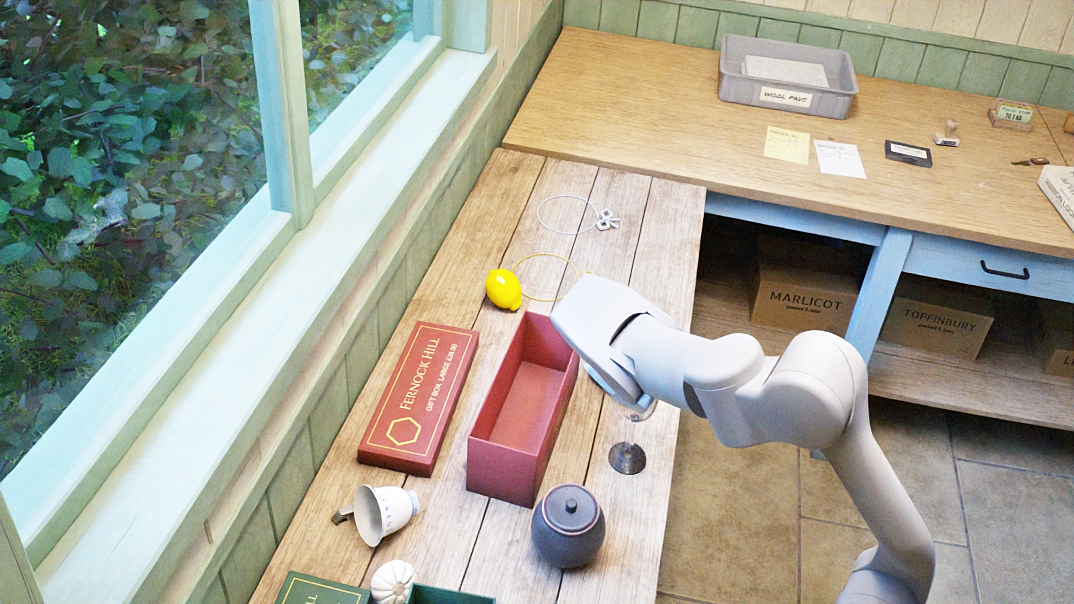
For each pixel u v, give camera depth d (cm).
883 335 239.8
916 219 188.4
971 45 238.4
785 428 64.7
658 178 192.5
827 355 65.3
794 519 215.4
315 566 108.2
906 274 241.2
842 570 203.6
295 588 102.1
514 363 135.8
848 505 220.1
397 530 114.1
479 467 117.3
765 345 234.8
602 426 132.4
